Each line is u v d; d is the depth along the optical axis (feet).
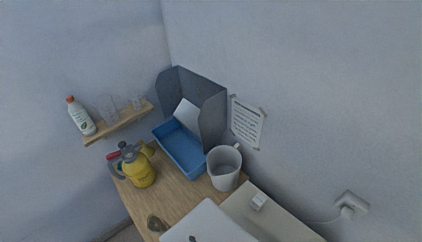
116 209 3.543
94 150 2.557
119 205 3.561
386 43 0.692
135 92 2.665
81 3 1.504
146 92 2.814
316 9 0.892
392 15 0.633
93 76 2.055
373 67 0.797
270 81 1.514
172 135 3.381
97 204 3.057
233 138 2.543
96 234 3.383
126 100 2.614
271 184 2.360
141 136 3.173
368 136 1.003
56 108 1.833
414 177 0.855
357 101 0.977
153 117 3.171
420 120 0.724
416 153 0.796
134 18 2.061
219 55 1.860
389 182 0.984
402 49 0.658
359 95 0.947
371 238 1.318
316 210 1.833
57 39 1.509
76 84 1.921
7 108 1.463
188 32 2.065
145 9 2.095
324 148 1.383
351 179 1.264
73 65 1.782
